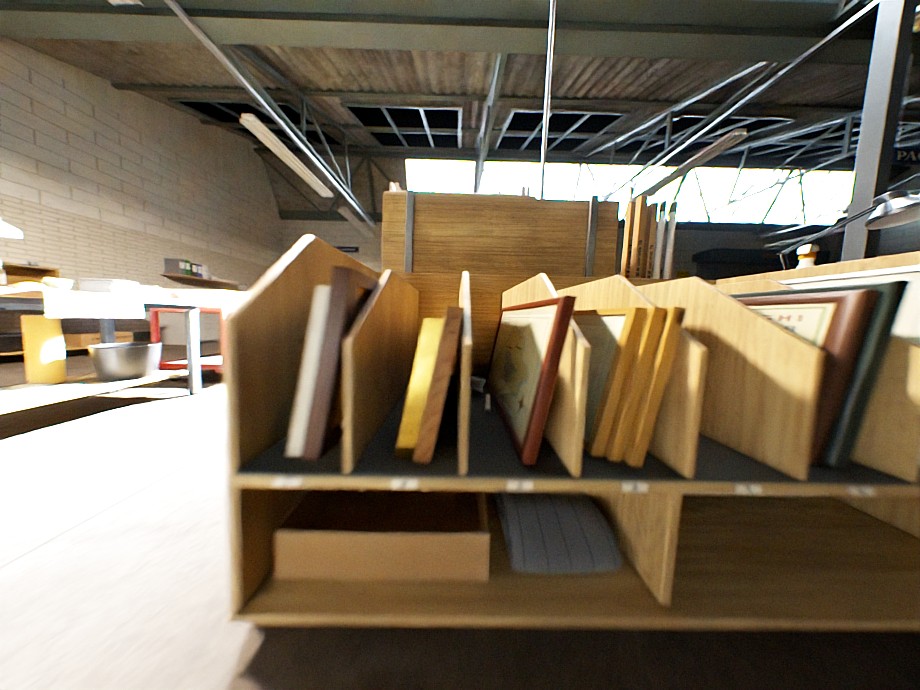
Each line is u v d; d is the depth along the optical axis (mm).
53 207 2720
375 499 562
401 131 4373
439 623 366
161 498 668
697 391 347
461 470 353
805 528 540
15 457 837
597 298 597
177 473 772
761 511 586
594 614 374
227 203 4761
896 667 368
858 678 356
